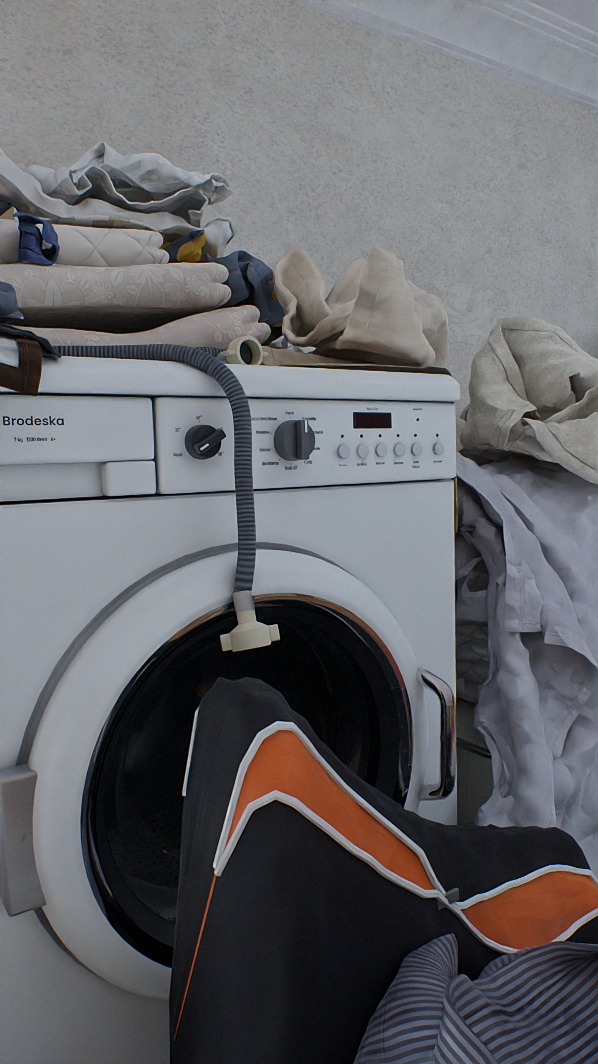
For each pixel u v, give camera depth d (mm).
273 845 532
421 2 1535
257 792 545
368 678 818
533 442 1089
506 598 917
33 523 638
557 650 978
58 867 621
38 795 620
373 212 1560
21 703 641
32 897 626
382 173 1567
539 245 1844
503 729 954
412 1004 522
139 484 682
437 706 912
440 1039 454
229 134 1370
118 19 1246
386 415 833
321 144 1480
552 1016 537
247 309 909
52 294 800
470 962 656
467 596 1028
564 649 978
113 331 999
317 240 1488
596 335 1986
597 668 932
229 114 1367
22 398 622
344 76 1500
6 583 629
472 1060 437
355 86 1517
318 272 983
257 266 999
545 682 973
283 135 1432
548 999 550
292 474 771
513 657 931
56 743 621
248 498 687
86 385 644
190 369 702
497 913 696
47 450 635
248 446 691
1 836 612
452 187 1676
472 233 1718
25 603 638
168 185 969
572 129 1888
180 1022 588
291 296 980
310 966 526
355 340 878
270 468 757
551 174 1854
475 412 1123
